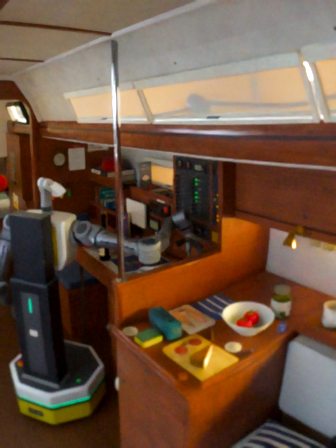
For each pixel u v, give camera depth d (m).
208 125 1.287
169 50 1.279
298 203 1.451
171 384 1.077
